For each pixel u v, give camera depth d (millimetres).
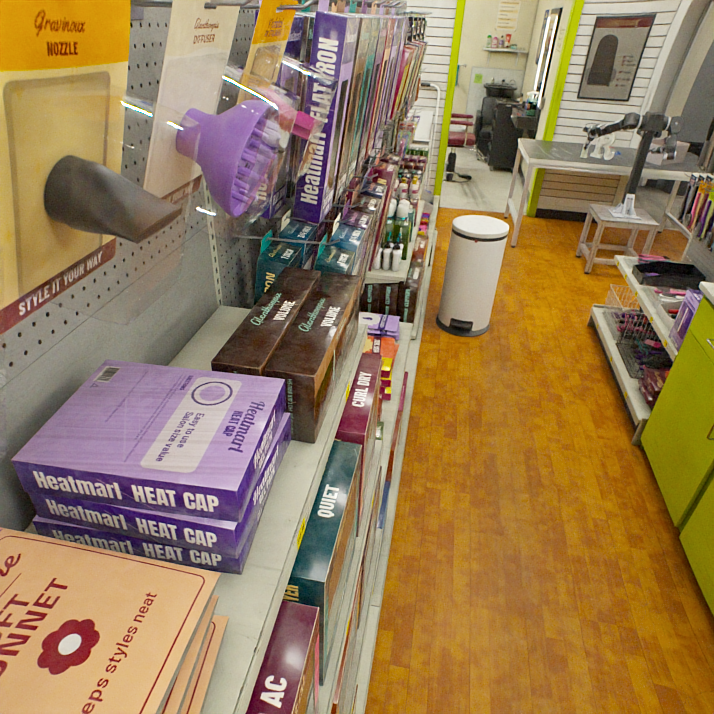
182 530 577
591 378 3124
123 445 586
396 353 2194
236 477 554
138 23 757
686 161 4644
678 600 1931
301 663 593
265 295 952
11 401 616
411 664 1701
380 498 1588
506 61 7984
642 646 1781
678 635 1822
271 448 663
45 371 667
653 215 5905
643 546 2125
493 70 8078
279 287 982
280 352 795
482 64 8063
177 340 1011
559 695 1639
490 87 7719
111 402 648
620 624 1842
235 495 543
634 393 2757
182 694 445
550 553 2082
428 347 3338
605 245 4625
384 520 1841
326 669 841
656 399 2588
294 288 982
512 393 2963
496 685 1655
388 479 2097
